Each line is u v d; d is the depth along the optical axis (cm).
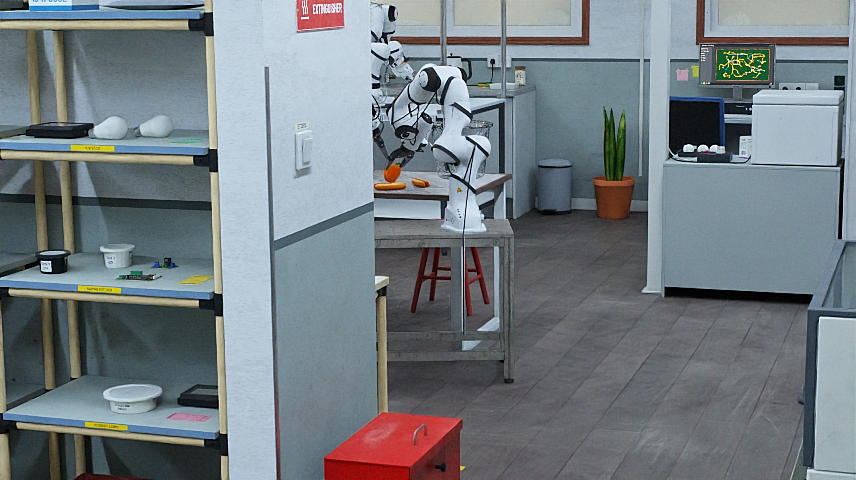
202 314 414.1
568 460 538.5
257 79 337.3
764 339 712.9
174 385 415.1
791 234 781.1
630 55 1088.0
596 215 1088.3
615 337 720.2
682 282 803.4
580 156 1111.9
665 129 803.9
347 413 394.1
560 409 601.5
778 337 716.5
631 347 700.5
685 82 1078.6
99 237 420.5
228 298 348.7
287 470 358.5
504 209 743.3
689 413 594.0
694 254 798.9
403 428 385.0
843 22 1043.5
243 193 343.0
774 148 779.1
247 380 350.6
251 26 335.6
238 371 351.0
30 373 435.2
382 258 930.3
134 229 416.5
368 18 396.0
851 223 771.8
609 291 825.4
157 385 415.3
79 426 383.5
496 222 658.3
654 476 519.7
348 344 392.6
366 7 394.3
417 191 685.2
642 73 1086.1
